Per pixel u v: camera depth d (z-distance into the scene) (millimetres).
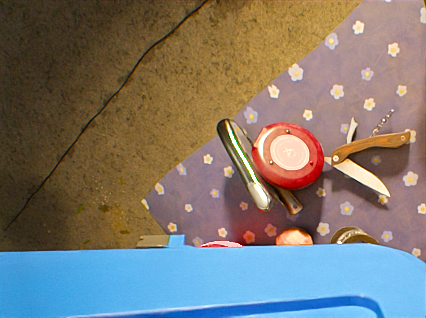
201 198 569
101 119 1413
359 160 504
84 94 1399
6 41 1405
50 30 1357
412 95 469
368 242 528
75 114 1430
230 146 470
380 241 529
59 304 56
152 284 66
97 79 1372
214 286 68
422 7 441
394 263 90
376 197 513
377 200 514
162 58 1300
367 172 497
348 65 475
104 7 1293
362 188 514
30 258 73
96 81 1375
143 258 78
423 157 486
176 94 1325
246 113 519
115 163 1453
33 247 1654
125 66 1336
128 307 57
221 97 1295
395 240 525
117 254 79
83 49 1351
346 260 90
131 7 1273
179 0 1234
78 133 1450
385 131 487
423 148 483
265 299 64
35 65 1408
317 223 542
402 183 501
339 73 479
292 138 483
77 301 57
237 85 1272
